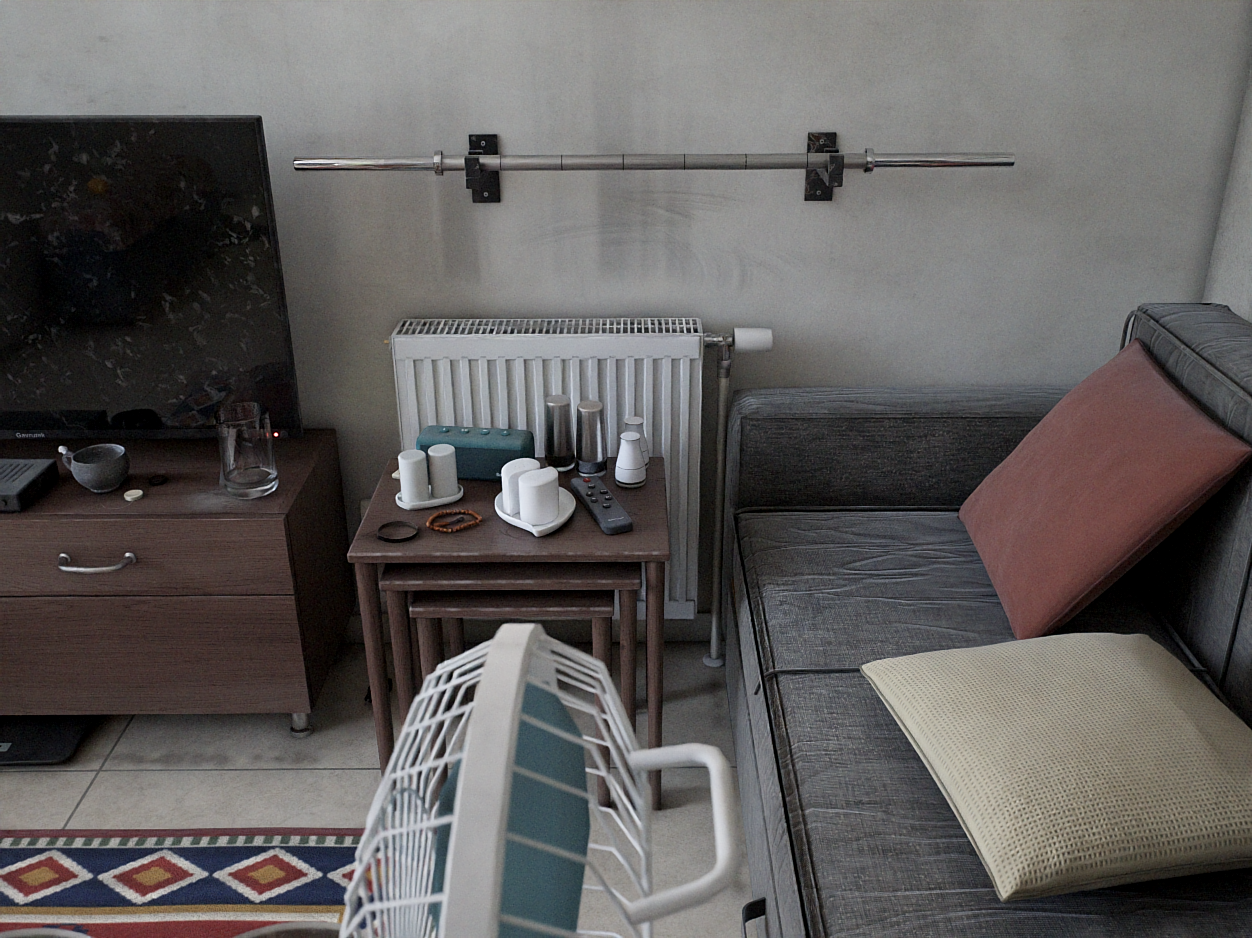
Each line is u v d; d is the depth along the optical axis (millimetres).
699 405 2185
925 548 2003
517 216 2165
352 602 2465
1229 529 1668
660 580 1865
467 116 2091
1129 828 1260
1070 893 1295
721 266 2204
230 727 2280
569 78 2064
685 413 2187
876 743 1538
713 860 1953
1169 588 1850
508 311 2240
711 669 2444
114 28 2031
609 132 2102
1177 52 2046
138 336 2065
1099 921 1259
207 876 1919
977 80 2065
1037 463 1872
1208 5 2015
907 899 1292
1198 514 1757
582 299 2230
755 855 1728
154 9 2018
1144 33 2033
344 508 2400
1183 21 2025
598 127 2098
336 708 2332
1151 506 1639
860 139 2107
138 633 2081
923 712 1453
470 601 1893
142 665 2109
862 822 1404
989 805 1298
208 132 1920
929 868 1332
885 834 1384
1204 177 2135
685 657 2484
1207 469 1603
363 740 2241
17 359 2082
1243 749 1358
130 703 2143
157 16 2023
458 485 2016
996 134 2103
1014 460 1949
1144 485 1652
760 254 2194
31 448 2250
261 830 2014
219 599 2052
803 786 1472
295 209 2160
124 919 1839
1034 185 2141
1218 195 2149
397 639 1912
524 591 1920
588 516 1941
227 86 2070
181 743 2237
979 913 1269
